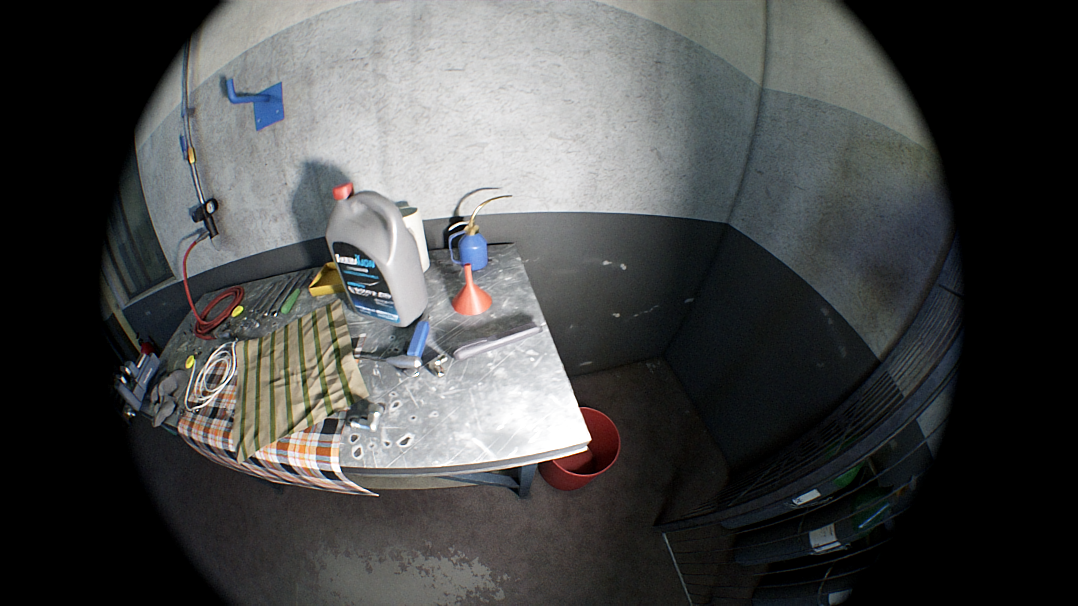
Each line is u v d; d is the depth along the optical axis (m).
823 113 0.334
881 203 0.238
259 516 0.482
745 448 0.885
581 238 0.889
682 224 0.943
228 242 0.486
